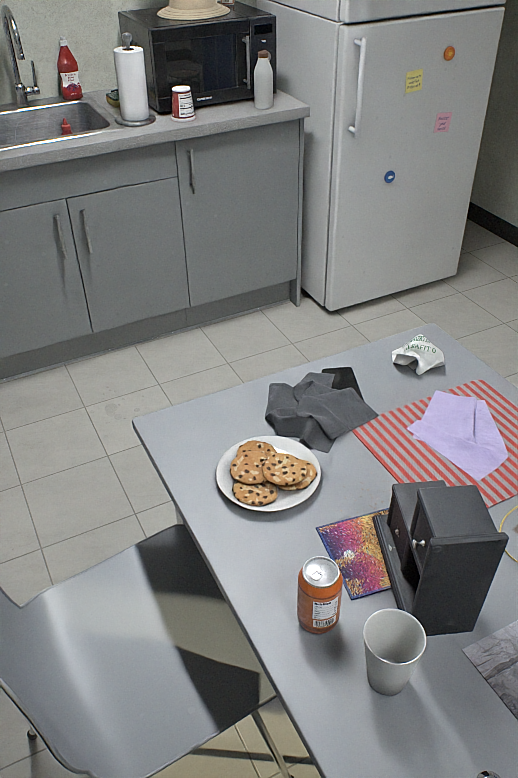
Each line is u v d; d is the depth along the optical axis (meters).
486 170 3.674
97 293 2.685
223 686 1.281
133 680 1.310
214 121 2.478
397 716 0.956
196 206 2.669
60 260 2.540
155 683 1.303
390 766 0.904
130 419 2.590
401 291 3.293
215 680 1.295
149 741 1.206
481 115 2.843
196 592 1.454
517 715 0.951
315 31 2.531
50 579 2.029
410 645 0.974
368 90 2.536
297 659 1.025
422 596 0.974
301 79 2.717
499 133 3.516
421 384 1.537
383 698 0.976
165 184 2.560
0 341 2.612
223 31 2.466
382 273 3.093
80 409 2.640
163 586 1.464
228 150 2.599
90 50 2.724
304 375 1.570
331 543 1.189
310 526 1.223
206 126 2.464
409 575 1.111
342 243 2.889
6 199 2.329
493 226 3.745
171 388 2.733
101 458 2.427
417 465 1.333
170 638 1.377
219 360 2.876
